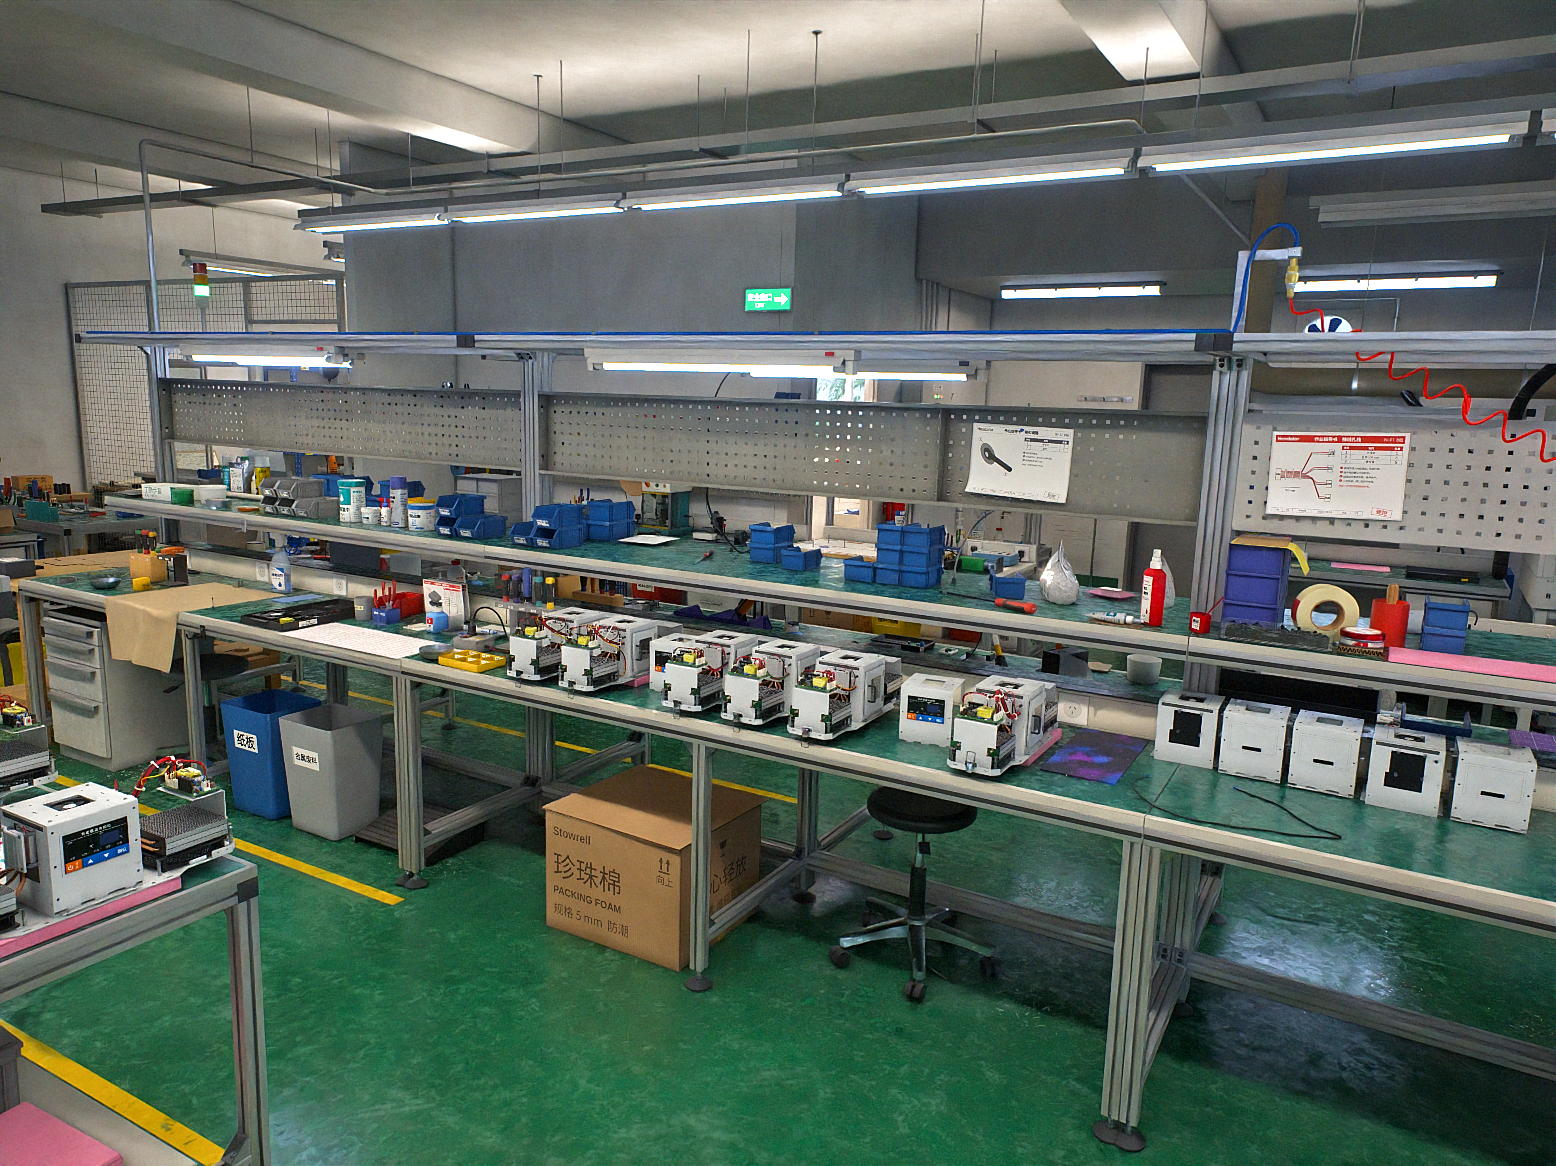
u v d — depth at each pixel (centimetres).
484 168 633.4
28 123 650.6
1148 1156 247.6
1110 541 964.3
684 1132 250.4
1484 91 548.2
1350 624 259.7
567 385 779.0
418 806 364.3
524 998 302.9
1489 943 352.6
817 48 502.8
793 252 672.9
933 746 281.9
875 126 509.0
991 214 797.6
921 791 264.9
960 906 334.1
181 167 729.7
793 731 281.0
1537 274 722.7
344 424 457.0
